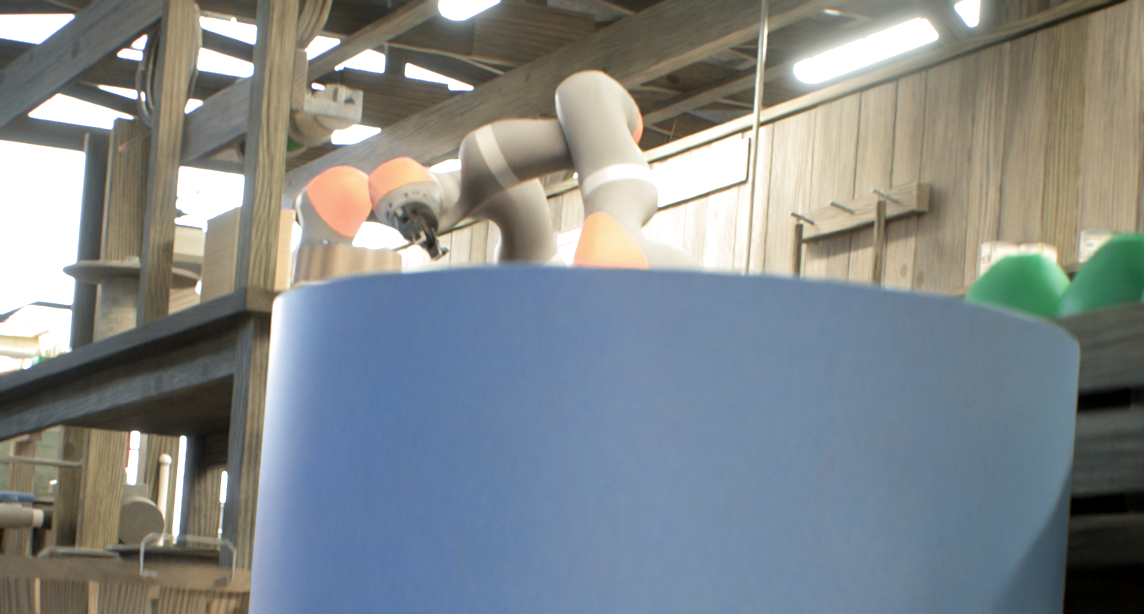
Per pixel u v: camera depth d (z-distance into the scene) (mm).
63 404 4950
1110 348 2140
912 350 1733
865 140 7455
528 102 9571
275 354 1913
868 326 1719
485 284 1731
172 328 4216
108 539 6176
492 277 1729
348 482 1787
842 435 1711
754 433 1697
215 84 10540
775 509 1698
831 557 1706
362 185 5213
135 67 10407
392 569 1752
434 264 10160
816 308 1708
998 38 6887
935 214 7106
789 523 1699
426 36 9507
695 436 1694
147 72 4873
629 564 1692
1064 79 6641
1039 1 6781
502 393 1720
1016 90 6823
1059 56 6669
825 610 1704
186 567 3161
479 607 1715
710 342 1697
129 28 4751
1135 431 2102
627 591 1691
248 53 10598
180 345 4342
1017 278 2361
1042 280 2359
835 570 1707
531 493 1708
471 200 5047
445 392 1740
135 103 11746
